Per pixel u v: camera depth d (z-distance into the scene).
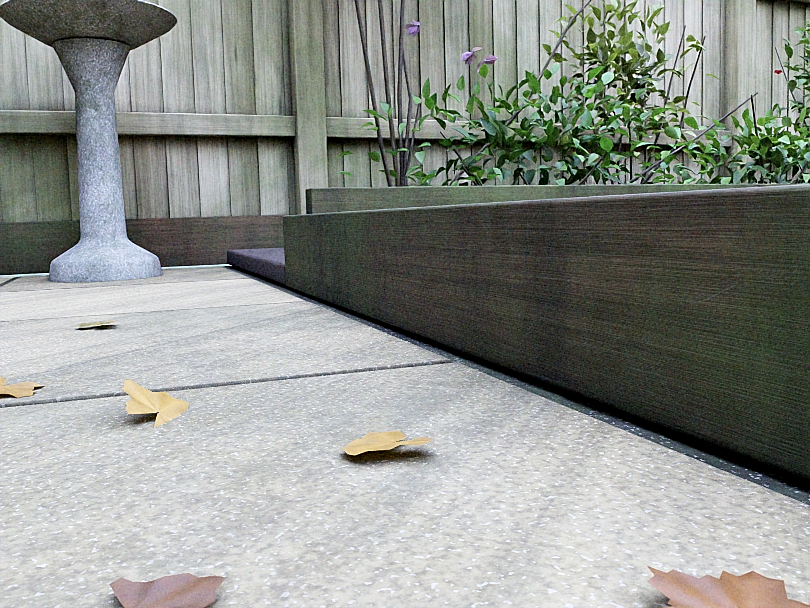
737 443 0.411
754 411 0.398
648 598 0.264
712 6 3.104
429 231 0.811
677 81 3.078
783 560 0.288
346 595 0.273
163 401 0.546
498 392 0.583
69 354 0.810
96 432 0.499
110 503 0.370
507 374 0.676
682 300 0.446
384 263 0.959
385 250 0.951
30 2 1.749
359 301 1.073
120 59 1.949
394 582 0.282
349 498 0.370
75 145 2.301
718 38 3.134
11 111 2.188
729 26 3.110
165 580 0.273
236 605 0.268
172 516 0.352
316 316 1.075
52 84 2.263
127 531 0.335
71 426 0.515
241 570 0.295
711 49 3.123
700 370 0.436
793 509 0.337
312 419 0.519
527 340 0.626
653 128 2.657
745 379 0.403
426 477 0.397
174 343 0.866
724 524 0.324
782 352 0.378
